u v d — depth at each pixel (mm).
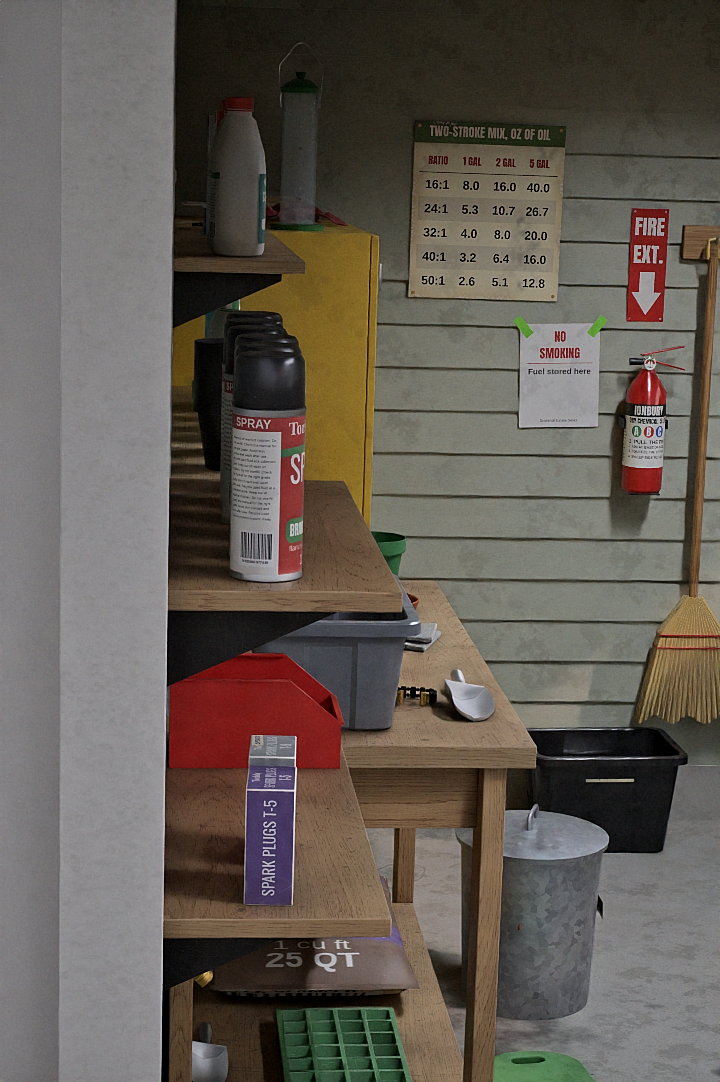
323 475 4630
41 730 1778
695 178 5562
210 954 1993
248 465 1832
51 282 1710
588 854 4440
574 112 5507
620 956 4868
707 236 5568
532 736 5739
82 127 1675
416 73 5449
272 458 1827
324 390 4596
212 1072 3724
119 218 1691
